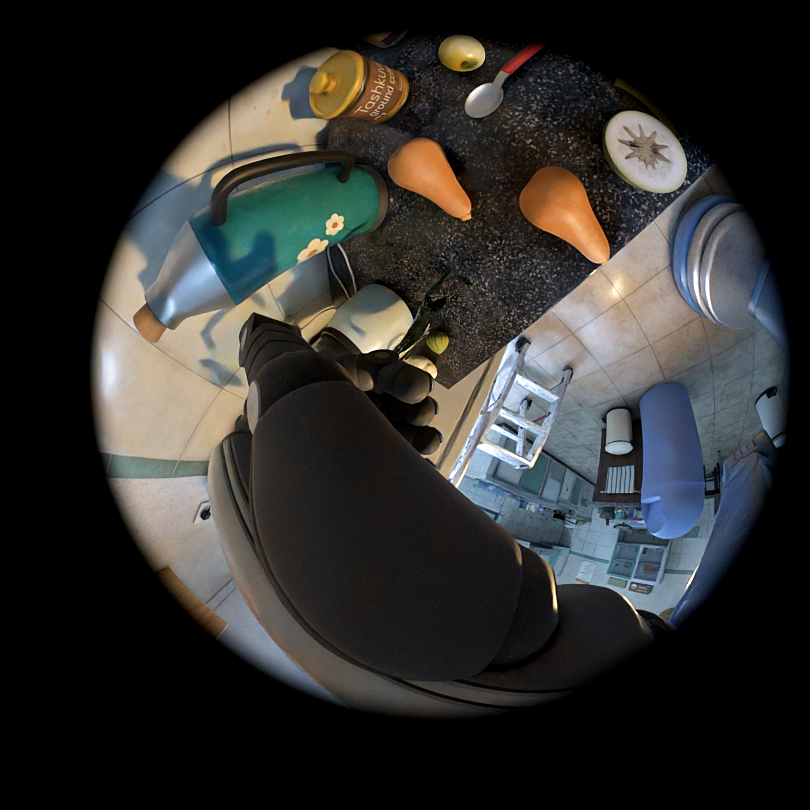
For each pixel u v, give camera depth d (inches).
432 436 4.30
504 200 5.65
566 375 44.20
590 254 4.84
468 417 24.02
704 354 15.50
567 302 33.91
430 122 3.24
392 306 12.71
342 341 10.83
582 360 42.29
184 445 5.61
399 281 12.57
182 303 2.06
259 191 2.49
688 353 19.26
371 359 3.71
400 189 6.81
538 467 87.23
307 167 5.29
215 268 2.53
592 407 51.94
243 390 12.73
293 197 3.60
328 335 11.33
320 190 4.30
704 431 21.85
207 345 6.80
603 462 47.00
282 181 2.99
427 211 7.53
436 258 9.81
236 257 3.04
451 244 8.68
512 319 10.71
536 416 73.60
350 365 3.51
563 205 3.41
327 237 6.37
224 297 3.54
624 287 23.37
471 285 10.28
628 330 28.55
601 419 51.11
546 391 43.50
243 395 12.96
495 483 74.21
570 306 34.15
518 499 93.97
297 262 6.20
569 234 4.44
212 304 3.29
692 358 18.80
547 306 8.80
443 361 17.97
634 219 3.12
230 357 9.62
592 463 79.80
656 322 22.44
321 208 4.84
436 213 7.47
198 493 6.88
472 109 2.31
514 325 10.97
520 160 3.82
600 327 32.92
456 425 23.47
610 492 35.85
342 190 5.06
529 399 67.42
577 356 42.42
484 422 26.20
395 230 9.19
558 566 70.99
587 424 59.50
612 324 30.44
